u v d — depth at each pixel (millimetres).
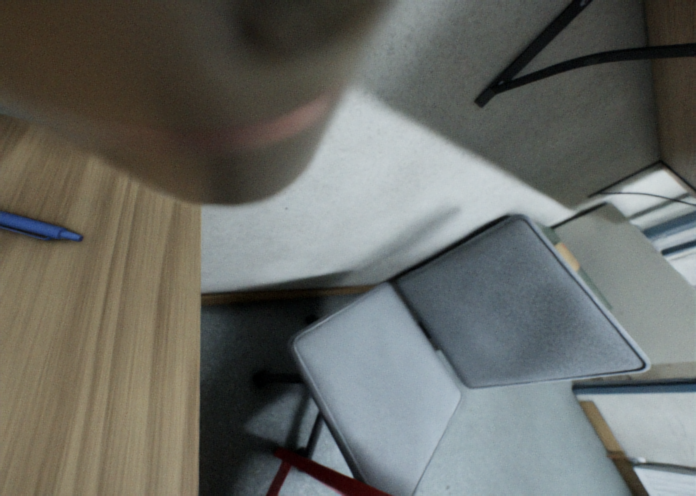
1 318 169
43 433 155
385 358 658
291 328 1021
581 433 1810
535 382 617
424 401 641
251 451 753
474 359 697
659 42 336
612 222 945
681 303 808
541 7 281
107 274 213
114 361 188
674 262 7559
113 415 174
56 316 184
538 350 588
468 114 398
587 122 493
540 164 596
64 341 180
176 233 262
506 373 648
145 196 265
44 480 147
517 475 1276
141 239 241
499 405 1478
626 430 1813
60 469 152
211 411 750
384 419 560
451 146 458
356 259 879
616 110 481
